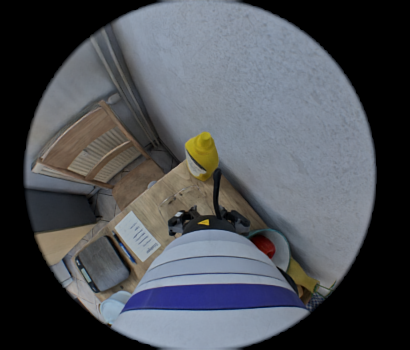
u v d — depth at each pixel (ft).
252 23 0.169
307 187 0.434
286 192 0.592
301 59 0.166
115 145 2.148
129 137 1.417
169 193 1.008
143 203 0.953
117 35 0.674
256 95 0.375
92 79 0.999
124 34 0.593
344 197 0.269
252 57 0.266
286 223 0.783
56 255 1.511
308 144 0.324
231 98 0.486
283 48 0.178
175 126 1.471
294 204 0.583
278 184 0.617
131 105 1.941
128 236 0.846
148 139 3.292
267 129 0.449
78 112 1.185
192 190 1.040
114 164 2.548
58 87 0.681
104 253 0.705
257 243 0.768
